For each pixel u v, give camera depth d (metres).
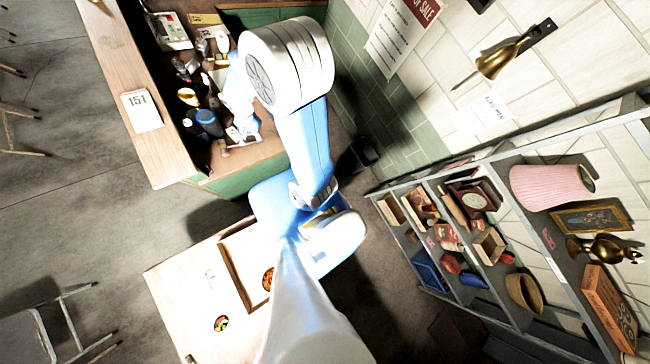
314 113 0.234
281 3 1.357
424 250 1.939
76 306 1.151
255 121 0.577
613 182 0.708
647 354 0.821
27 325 0.790
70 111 1.446
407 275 1.970
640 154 0.622
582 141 0.733
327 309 0.082
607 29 0.566
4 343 0.750
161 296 0.780
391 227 1.903
